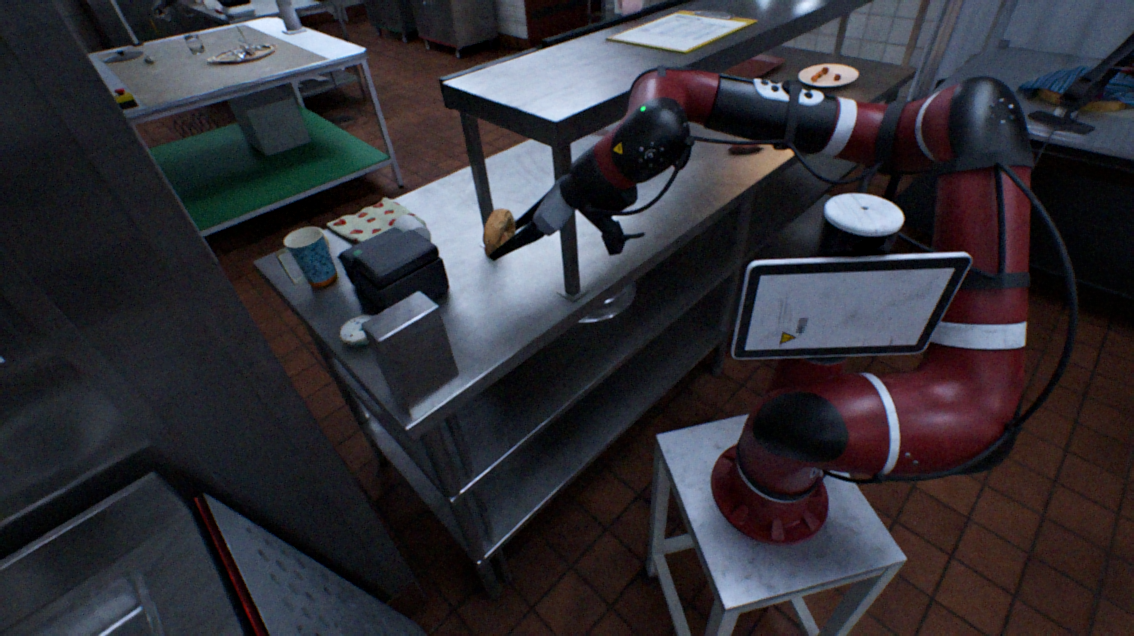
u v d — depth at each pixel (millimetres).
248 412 865
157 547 779
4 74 520
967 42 2437
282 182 3168
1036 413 1890
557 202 805
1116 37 2418
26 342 622
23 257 588
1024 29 2627
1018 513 1619
